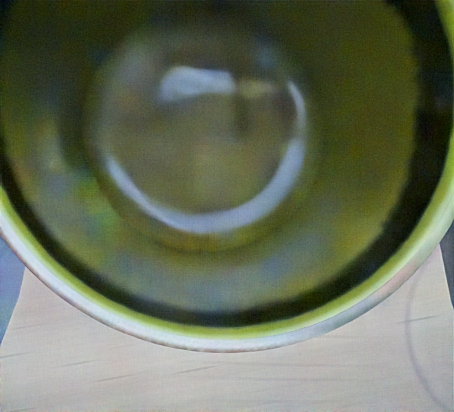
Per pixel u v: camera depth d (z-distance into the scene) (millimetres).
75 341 164
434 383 174
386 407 172
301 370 170
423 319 175
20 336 163
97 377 164
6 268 116
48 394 163
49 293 164
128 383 165
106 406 164
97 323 165
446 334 175
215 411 167
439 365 174
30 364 163
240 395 168
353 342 172
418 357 174
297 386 170
